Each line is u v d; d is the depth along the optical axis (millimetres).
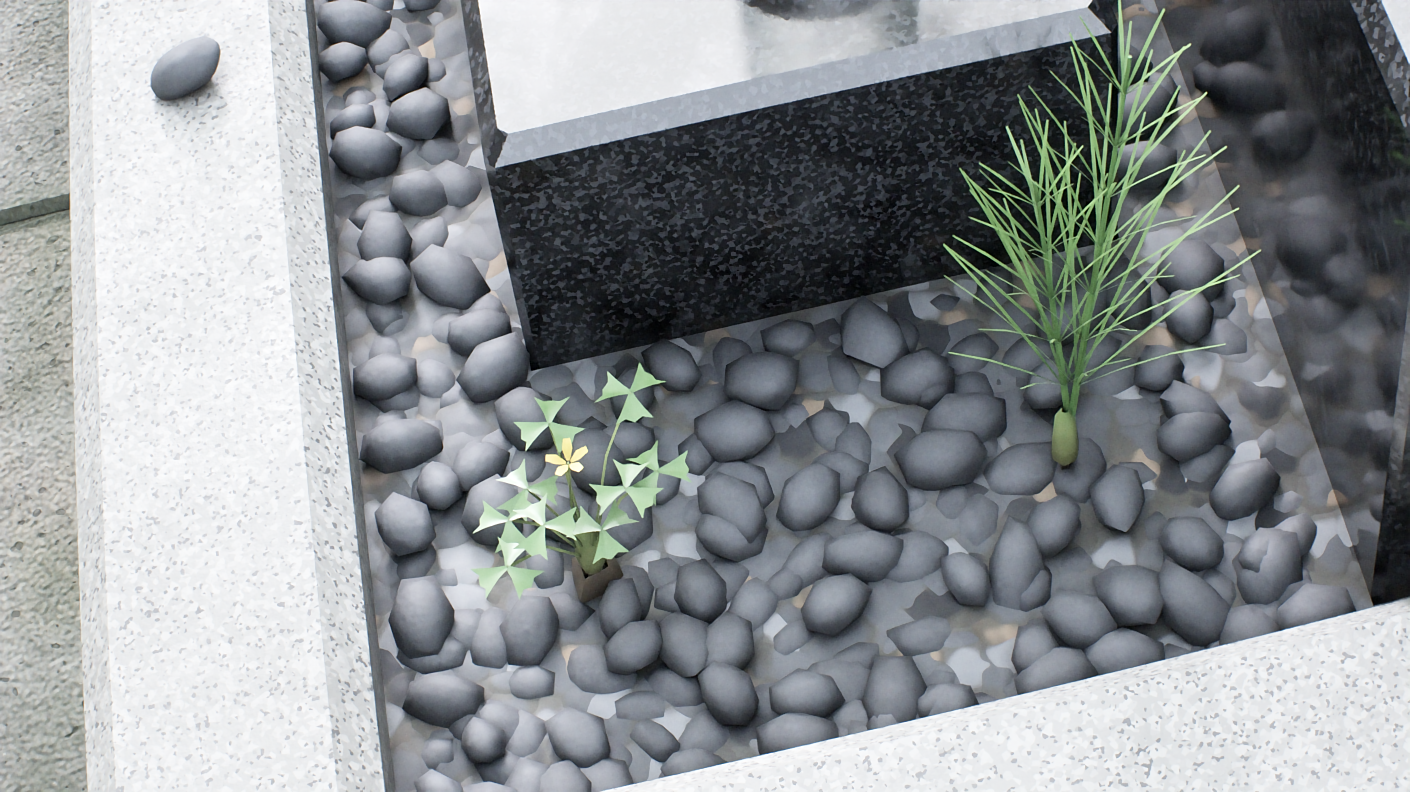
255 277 895
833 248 888
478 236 942
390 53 995
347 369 908
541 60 852
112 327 889
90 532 848
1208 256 892
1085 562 836
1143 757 754
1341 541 830
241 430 857
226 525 836
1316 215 801
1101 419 867
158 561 831
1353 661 764
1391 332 742
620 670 826
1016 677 807
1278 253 858
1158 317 887
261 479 845
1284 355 874
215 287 894
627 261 876
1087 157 879
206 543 833
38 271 1129
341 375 886
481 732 814
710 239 875
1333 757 746
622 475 813
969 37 840
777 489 865
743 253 883
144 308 892
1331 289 799
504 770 813
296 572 823
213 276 897
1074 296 815
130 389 872
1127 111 934
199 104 945
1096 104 863
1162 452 857
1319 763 746
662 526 862
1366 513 804
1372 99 717
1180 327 878
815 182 865
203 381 871
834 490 856
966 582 828
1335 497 839
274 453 851
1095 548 839
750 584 843
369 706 805
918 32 842
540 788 801
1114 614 817
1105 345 881
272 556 827
